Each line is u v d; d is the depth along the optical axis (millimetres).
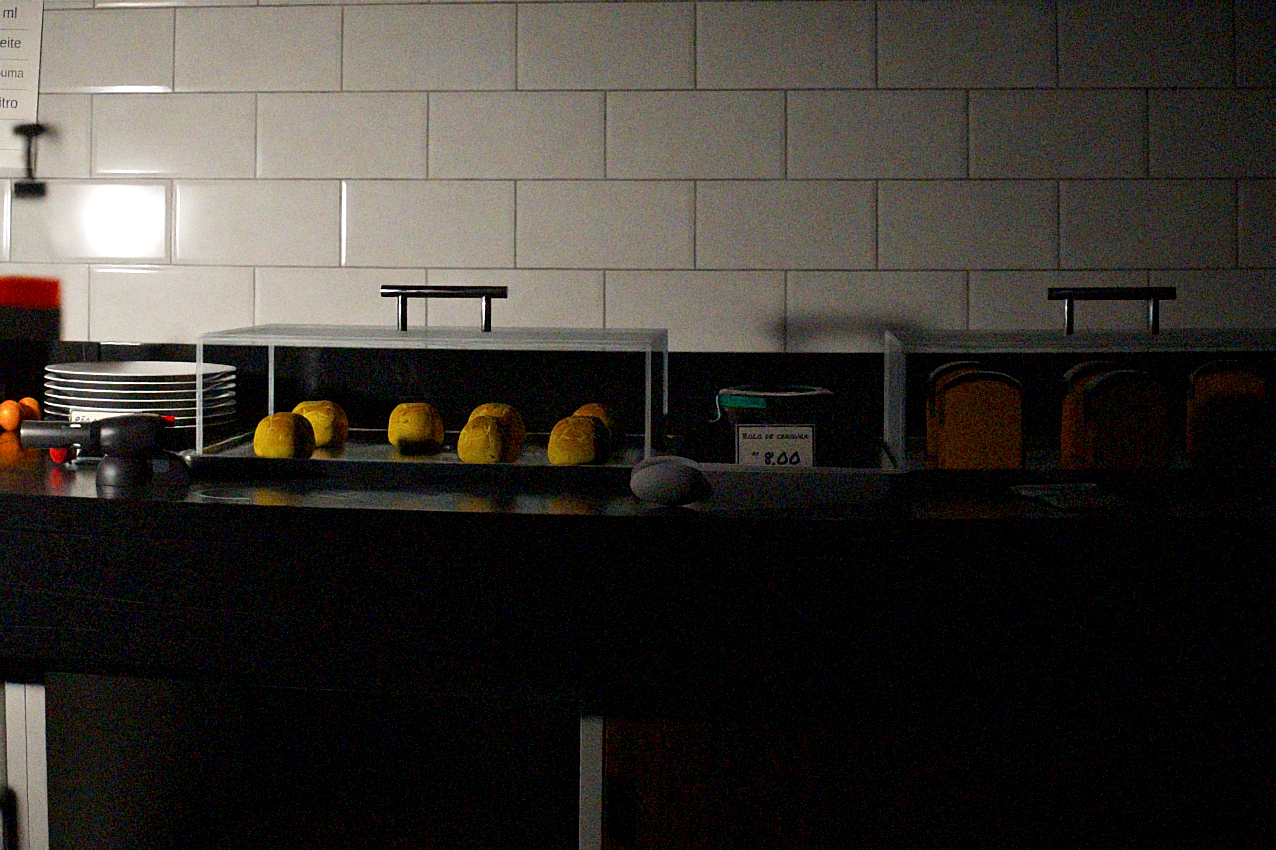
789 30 2044
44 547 1455
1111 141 1990
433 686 1438
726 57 2052
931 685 1355
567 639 1394
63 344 2113
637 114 2062
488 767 2031
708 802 1403
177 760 1813
